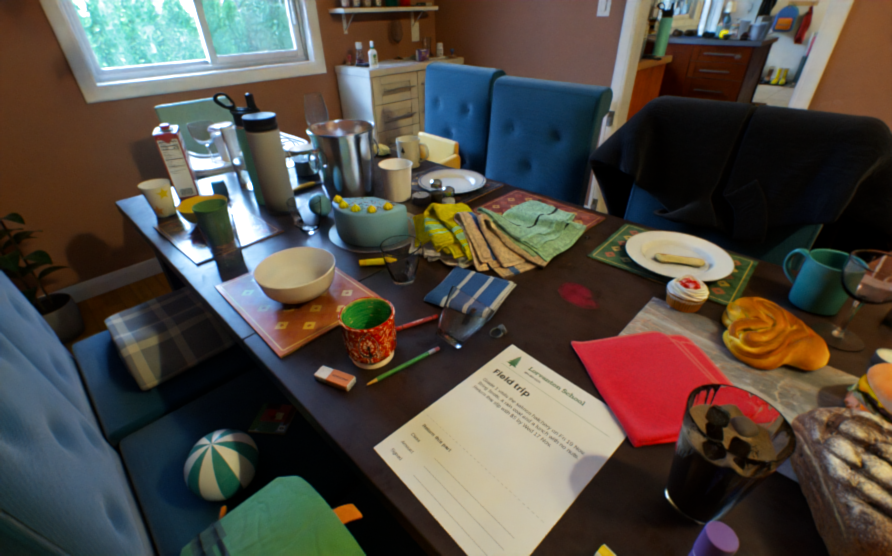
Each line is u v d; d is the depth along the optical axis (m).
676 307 0.763
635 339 0.697
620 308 0.775
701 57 3.907
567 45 2.440
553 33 2.469
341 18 2.536
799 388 0.608
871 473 0.398
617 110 2.381
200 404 0.950
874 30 1.606
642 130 1.100
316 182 1.340
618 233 1.014
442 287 0.823
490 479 0.500
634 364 0.647
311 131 1.165
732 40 3.685
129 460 0.845
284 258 0.841
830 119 0.895
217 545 0.373
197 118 1.796
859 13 1.615
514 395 0.607
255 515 0.395
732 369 0.641
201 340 1.027
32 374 0.642
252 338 0.722
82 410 0.876
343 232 0.984
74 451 0.622
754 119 0.967
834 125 0.885
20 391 0.561
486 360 0.668
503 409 0.586
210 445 0.717
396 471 0.511
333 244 1.002
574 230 1.009
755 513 0.463
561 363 0.660
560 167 1.468
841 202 0.860
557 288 0.833
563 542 0.441
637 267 0.884
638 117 1.112
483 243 0.901
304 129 2.628
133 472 0.823
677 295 0.749
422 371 0.650
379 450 0.536
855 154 0.857
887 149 0.842
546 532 0.449
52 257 1.972
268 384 0.989
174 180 1.225
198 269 0.916
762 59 3.963
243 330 0.740
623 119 2.461
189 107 1.766
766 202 0.980
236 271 0.907
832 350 0.674
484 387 0.621
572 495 0.483
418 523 0.460
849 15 1.635
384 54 2.837
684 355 0.662
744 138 0.983
